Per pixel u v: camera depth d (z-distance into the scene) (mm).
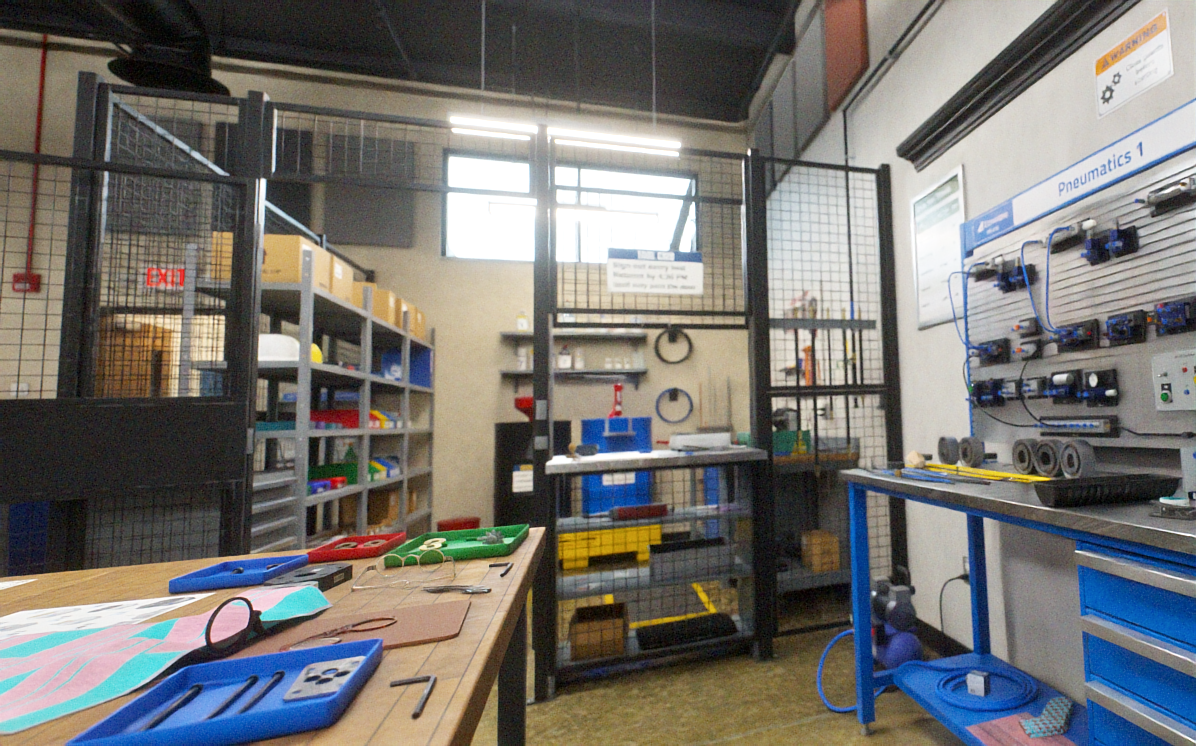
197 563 1241
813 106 4717
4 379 4670
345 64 5574
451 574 1005
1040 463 1941
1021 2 2525
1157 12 1921
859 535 2413
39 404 2193
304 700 565
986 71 2584
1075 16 2164
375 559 1207
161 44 4105
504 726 1379
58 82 4931
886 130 3679
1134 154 1793
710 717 2548
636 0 4854
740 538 3150
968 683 2211
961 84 2935
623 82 6254
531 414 5412
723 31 5083
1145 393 1745
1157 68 1919
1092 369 1929
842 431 4341
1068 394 1979
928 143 3130
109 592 1027
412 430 4905
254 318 2525
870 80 3761
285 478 2921
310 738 500
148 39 4074
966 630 2913
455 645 703
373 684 603
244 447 2449
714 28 5058
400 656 676
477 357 5787
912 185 3385
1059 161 2324
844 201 4292
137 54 4082
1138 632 1163
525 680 1418
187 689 600
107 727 498
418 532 5499
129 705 524
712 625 3242
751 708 2613
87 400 2251
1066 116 2289
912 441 3396
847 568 4266
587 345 6133
